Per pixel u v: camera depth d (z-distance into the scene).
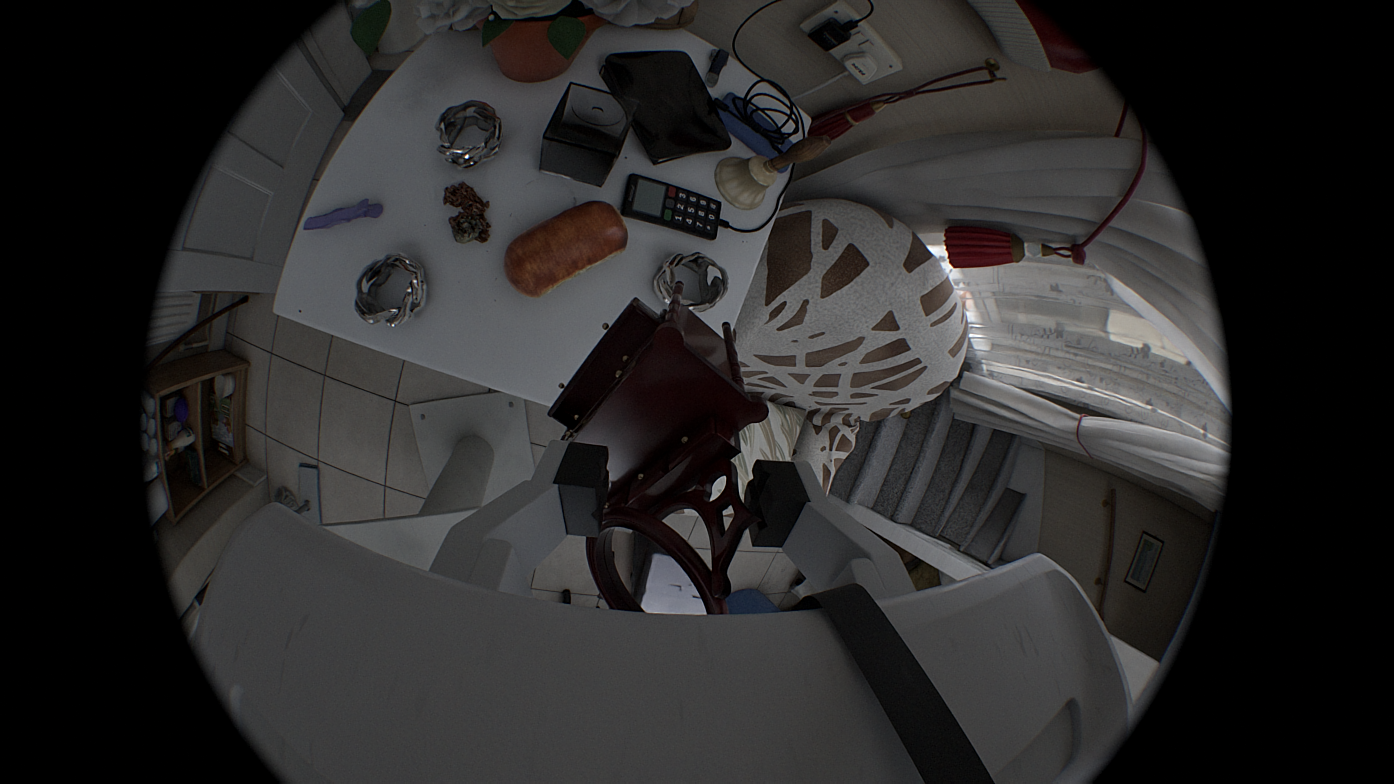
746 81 0.325
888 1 0.113
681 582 0.080
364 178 0.177
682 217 0.343
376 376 0.842
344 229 0.186
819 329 0.588
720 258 0.392
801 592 1.995
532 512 0.060
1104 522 0.842
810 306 0.543
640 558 0.085
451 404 0.992
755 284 0.571
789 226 0.519
